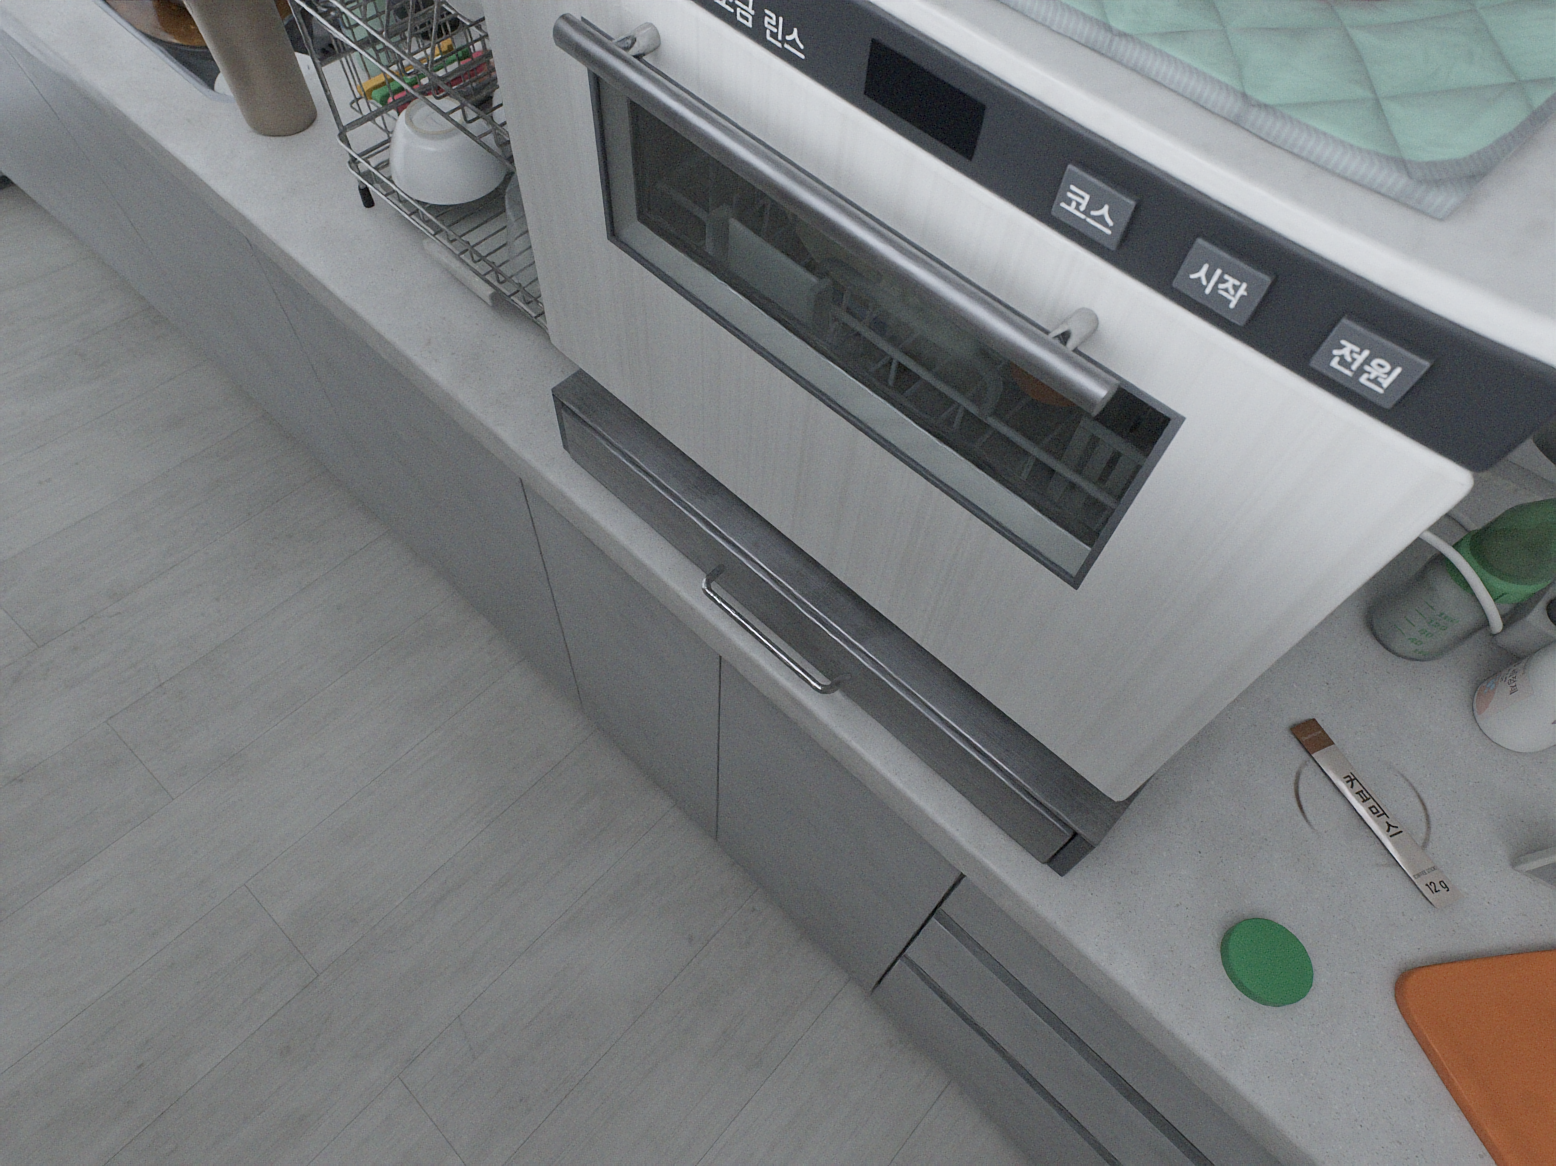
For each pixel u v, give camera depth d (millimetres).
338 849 1625
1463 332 336
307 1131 1439
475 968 1545
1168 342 409
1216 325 390
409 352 1020
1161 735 578
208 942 1553
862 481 630
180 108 1176
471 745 1719
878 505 634
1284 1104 718
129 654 1778
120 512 1919
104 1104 1454
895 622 715
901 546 645
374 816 1653
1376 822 810
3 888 1587
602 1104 1463
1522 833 822
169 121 1164
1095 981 777
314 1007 1513
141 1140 1435
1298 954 753
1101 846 798
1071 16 382
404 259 1083
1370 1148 710
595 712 1552
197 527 1910
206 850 1619
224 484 1960
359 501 1954
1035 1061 1071
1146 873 790
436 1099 1460
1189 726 555
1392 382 354
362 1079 1469
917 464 581
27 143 1770
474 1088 1468
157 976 1529
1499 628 819
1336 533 412
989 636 639
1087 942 762
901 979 1249
